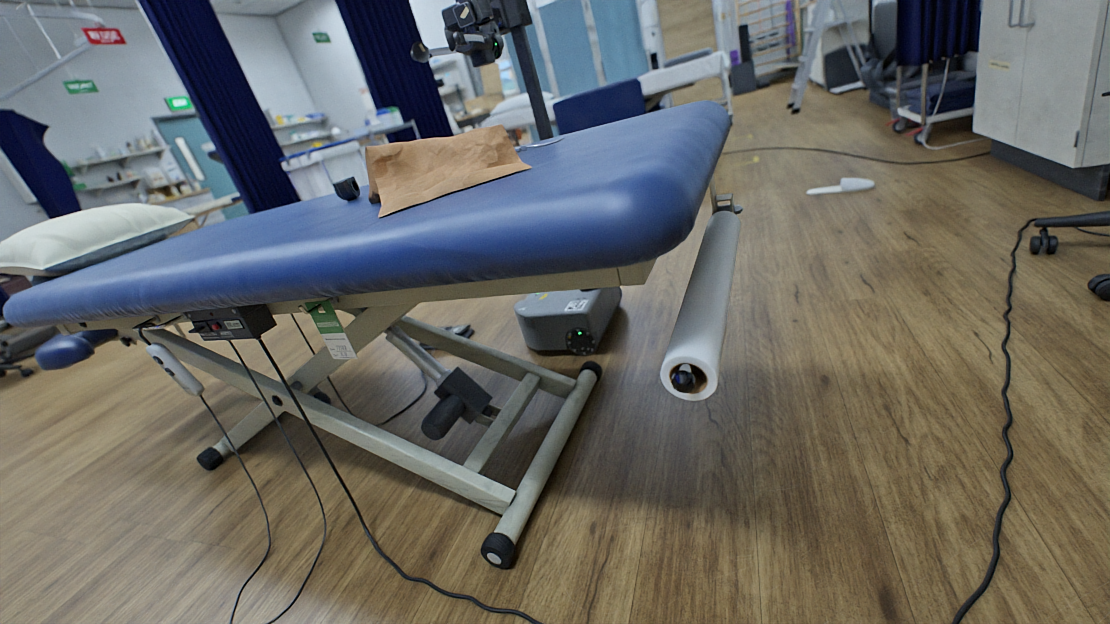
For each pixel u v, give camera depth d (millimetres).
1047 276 1211
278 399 1095
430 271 540
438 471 979
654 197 430
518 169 668
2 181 5668
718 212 909
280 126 8933
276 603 946
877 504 792
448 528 1000
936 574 675
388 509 1101
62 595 1141
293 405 1086
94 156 6500
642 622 725
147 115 7138
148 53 7237
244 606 961
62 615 1080
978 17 1921
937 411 928
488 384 1485
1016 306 1141
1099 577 621
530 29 5016
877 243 1623
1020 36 1646
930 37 2015
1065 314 1072
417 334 1373
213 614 964
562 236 454
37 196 5371
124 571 1158
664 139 590
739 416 1063
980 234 1490
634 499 936
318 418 1069
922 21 2016
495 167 684
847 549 740
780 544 776
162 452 1674
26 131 5049
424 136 4894
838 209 1990
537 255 473
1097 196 1472
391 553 981
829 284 1467
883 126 3023
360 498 1163
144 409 2095
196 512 1296
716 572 763
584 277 577
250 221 1269
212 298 750
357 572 961
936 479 803
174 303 805
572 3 4746
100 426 2056
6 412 2623
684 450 1016
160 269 840
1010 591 634
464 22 1069
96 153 6323
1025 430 840
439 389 1116
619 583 791
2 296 3059
